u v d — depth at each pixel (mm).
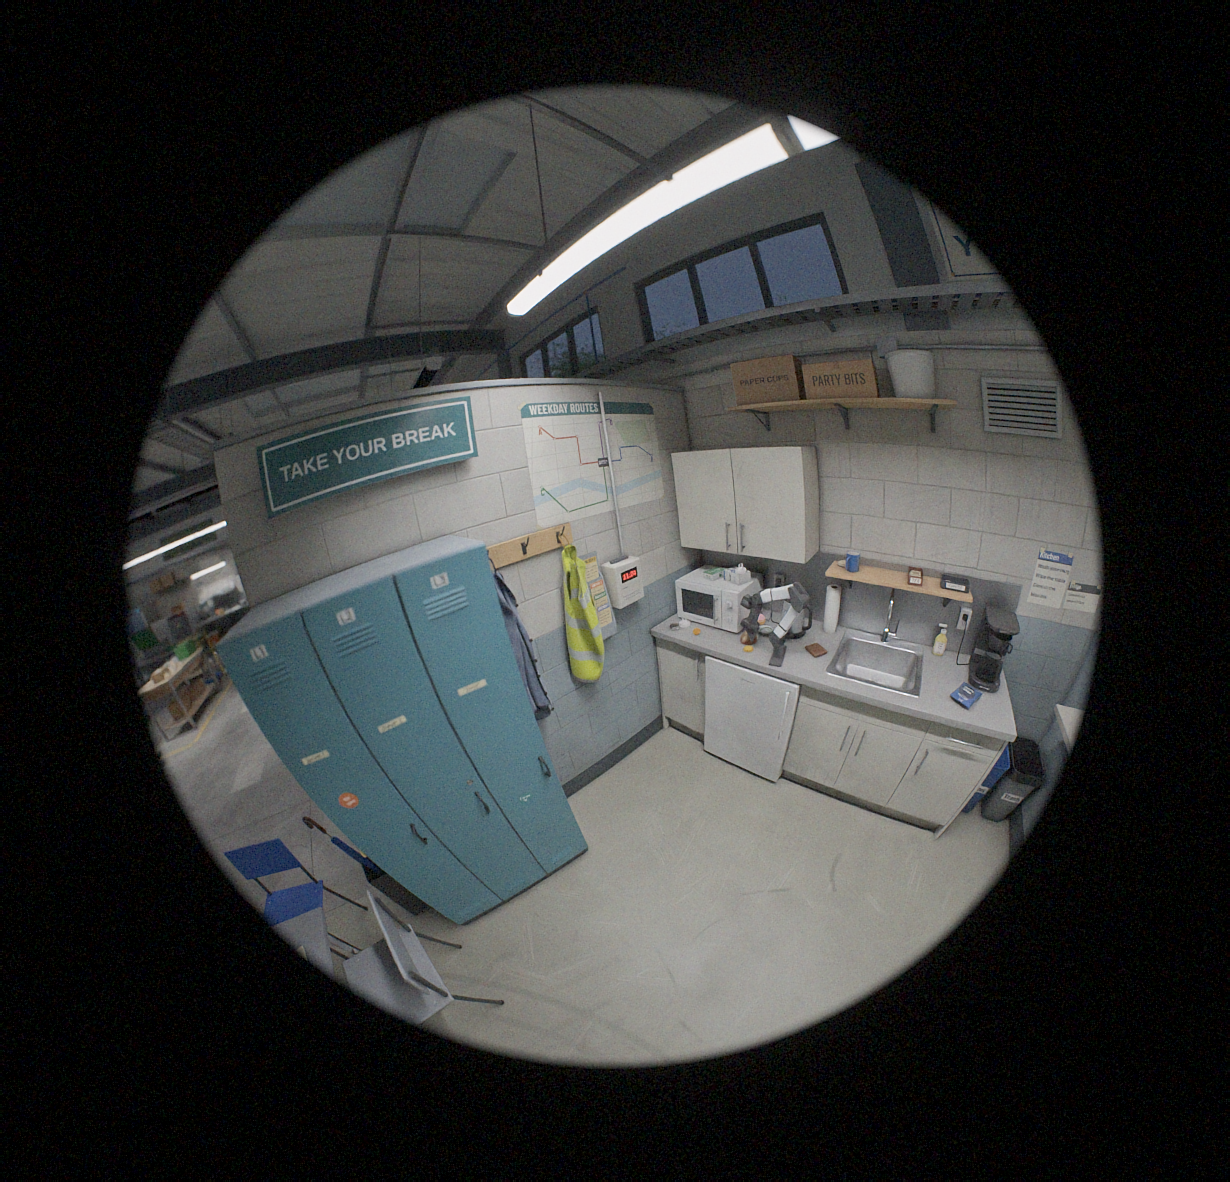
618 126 804
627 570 1861
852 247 952
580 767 2017
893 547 1437
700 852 1450
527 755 1184
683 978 760
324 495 899
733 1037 453
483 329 3361
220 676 3400
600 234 670
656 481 2079
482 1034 491
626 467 1902
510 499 1480
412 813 867
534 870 1281
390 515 1134
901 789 1117
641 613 2163
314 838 1343
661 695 2424
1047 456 619
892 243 758
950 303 662
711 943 908
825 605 1862
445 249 1709
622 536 1961
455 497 1308
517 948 944
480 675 1024
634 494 1973
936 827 976
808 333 1415
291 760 589
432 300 2468
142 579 3182
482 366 4277
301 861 1128
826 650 1597
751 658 1726
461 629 965
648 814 1782
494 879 1121
